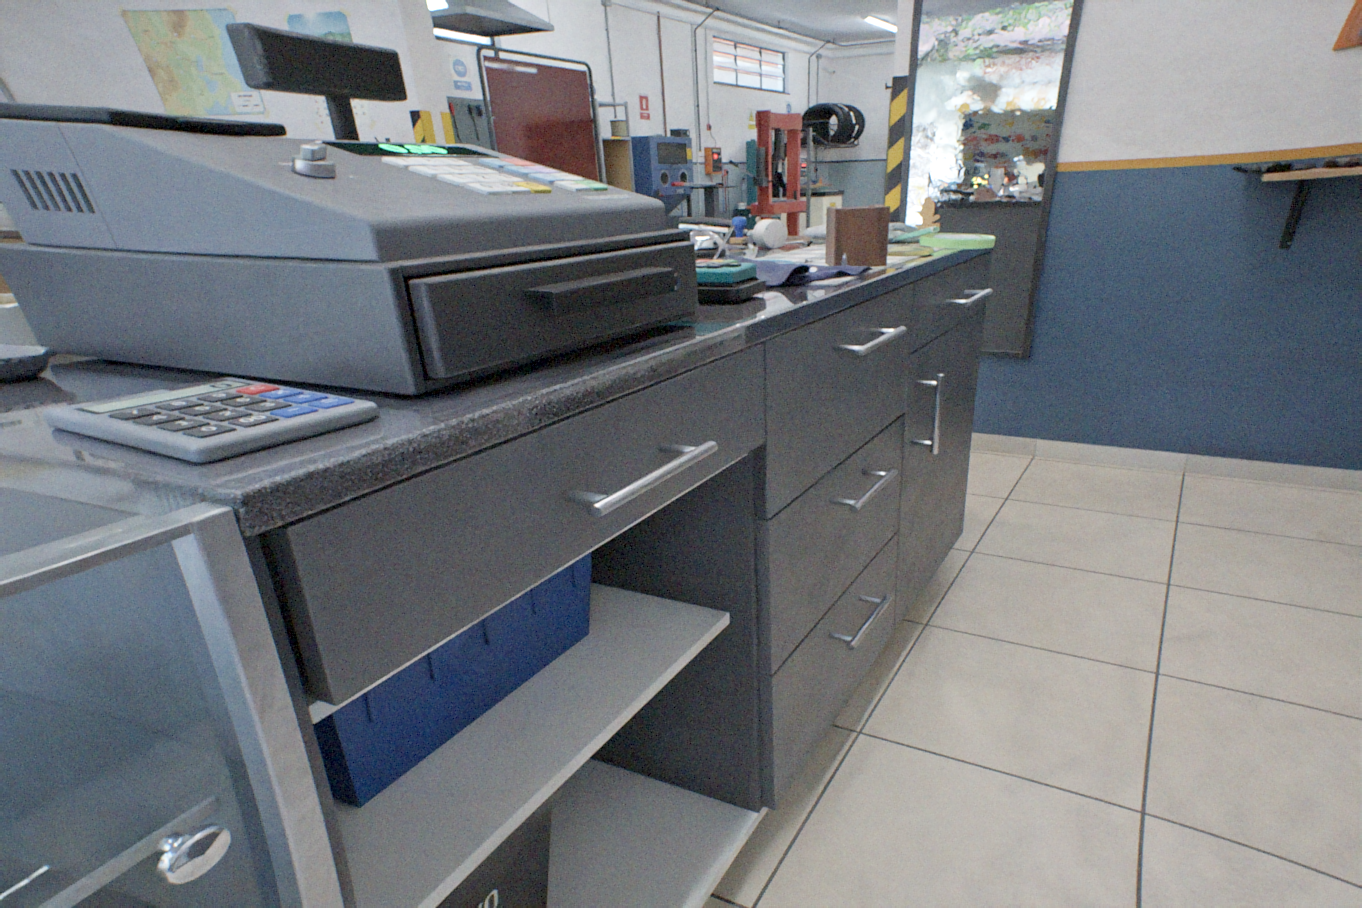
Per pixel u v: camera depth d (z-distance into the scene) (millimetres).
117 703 545
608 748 1252
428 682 778
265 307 581
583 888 1057
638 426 697
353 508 465
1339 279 2305
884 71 11960
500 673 870
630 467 698
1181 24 2244
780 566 1032
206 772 532
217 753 516
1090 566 2052
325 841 494
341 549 463
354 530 468
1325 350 2379
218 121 651
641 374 684
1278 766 1389
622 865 1088
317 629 460
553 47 7320
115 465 448
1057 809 1295
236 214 574
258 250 579
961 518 1970
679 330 801
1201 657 1675
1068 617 1825
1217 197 2342
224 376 647
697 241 1516
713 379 797
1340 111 2187
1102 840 1240
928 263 1347
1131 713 1511
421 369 555
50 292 679
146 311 639
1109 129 2386
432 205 595
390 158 697
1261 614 1829
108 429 479
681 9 8808
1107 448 2721
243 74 769
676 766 1201
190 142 611
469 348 571
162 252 624
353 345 559
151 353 659
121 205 619
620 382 660
